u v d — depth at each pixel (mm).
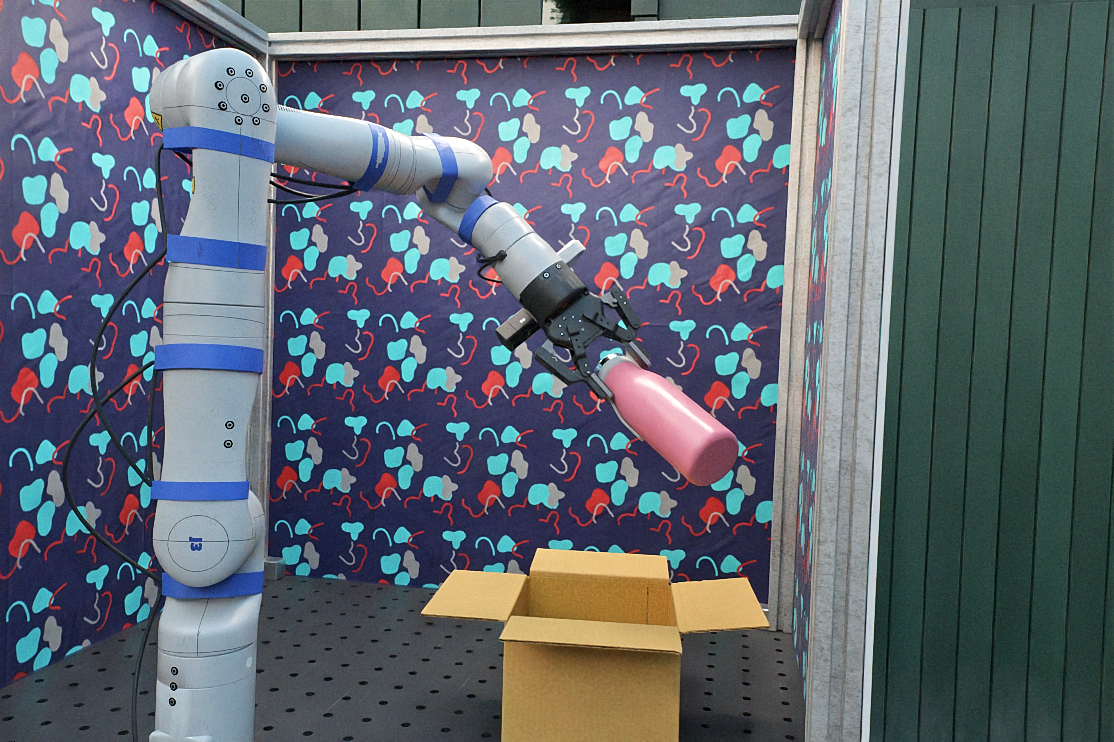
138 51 1375
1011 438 2535
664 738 983
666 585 1178
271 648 1343
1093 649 2522
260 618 1478
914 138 2549
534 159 1602
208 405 828
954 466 2564
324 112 1682
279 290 1715
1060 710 2542
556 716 993
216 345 825
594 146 1579
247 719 886
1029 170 2501
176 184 1475
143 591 1442
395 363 1671
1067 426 2510
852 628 708
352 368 1689
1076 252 2489
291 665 1279
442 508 1662
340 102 1674
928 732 2605
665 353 1566
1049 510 2526
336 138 952
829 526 708
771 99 1513
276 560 1708
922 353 2566
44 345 1216
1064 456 2514
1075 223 2487
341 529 1706
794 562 1495
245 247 836
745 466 1544
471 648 1370
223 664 857
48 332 1222
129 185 1365
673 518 1574
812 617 738
